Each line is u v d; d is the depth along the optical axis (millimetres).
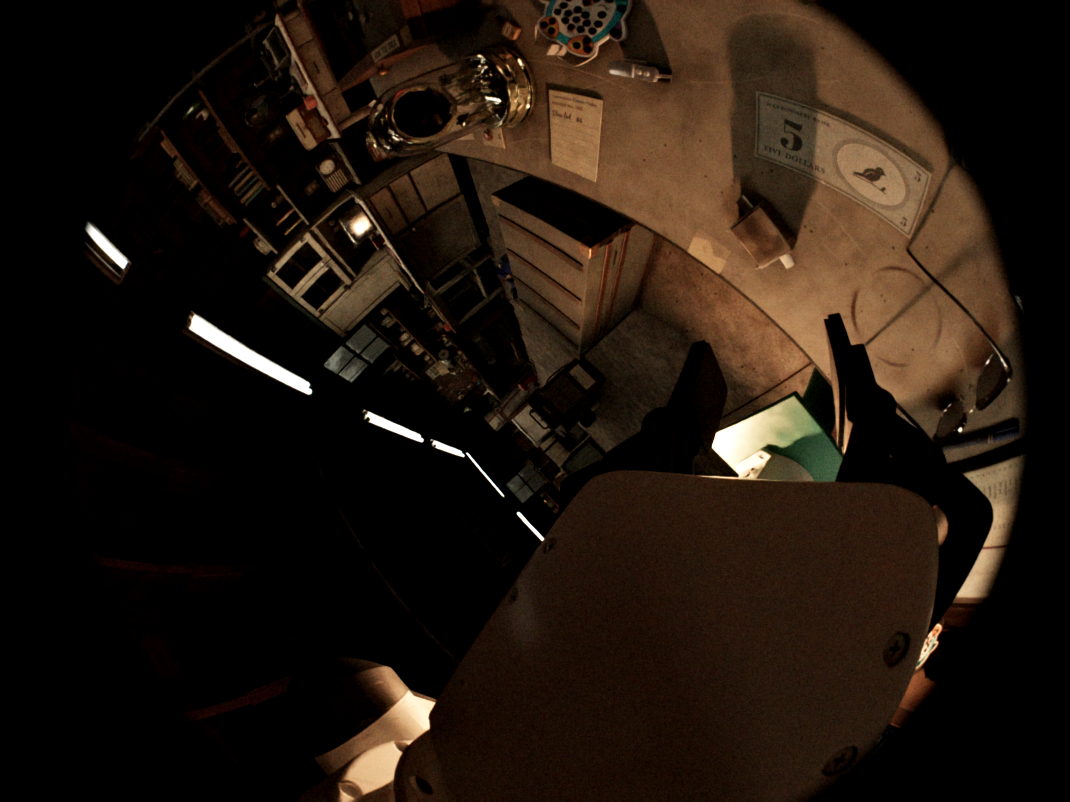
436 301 2630
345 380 3001
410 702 88
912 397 111
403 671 1949
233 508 913
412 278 2068
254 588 1282
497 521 5909
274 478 2641
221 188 606
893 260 80
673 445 84
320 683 63
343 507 2047
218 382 1274
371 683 83
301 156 1006
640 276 1266
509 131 313
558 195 867
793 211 144
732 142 139
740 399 1376
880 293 110
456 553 4311
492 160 405
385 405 3951
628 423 3284
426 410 4827
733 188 178
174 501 796
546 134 280
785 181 129
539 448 6286
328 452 2359
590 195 334
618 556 53
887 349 127
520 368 5333
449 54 193
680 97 132
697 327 1305
